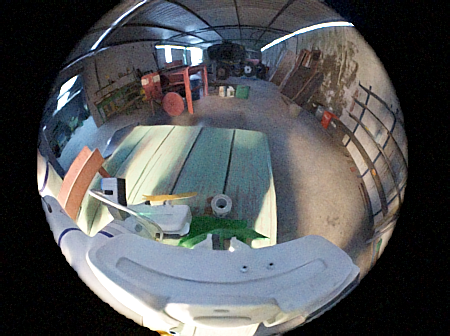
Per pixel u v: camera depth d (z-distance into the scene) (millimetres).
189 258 62
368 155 921
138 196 309
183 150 456
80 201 141
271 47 7184
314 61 2205
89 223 184
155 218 173
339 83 1519
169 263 52
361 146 1088
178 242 223
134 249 54
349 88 1204
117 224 97
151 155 438
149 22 1305
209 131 543
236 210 295
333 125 1784
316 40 1556
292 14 996
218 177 370
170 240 231
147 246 64
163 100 1932
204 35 4929
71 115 2947
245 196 323
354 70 749
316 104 2403
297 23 1520
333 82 1758
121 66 2561
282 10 923
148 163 404
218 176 372
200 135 522
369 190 801
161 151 454
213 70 4482
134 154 444
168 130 562
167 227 160
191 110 2300
